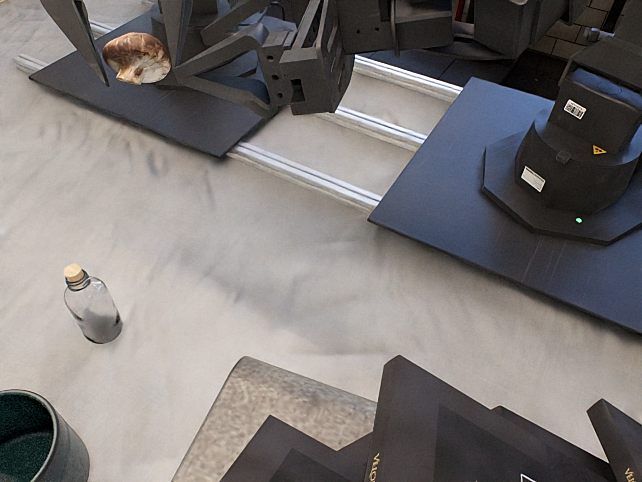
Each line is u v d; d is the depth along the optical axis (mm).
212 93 341
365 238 642
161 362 524
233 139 725
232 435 258
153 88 806
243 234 642
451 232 615
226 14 378
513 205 635
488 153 702
